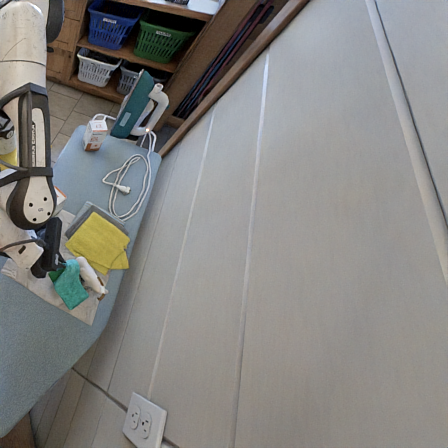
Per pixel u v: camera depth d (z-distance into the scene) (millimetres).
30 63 432
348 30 394
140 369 493
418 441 161
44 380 619
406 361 181
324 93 379
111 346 674
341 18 423
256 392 268
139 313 609
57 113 2333
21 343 661
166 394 395
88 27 2182
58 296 717
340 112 336
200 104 889
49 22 500
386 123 273
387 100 284
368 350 203
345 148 304
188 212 616
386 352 193
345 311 229
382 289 212
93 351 782
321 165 325
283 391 245
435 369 168
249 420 262
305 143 368
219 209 498
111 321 759
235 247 405
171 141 1023
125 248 777
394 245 218
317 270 268
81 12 1875
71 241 783
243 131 553
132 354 548
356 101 321
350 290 233
